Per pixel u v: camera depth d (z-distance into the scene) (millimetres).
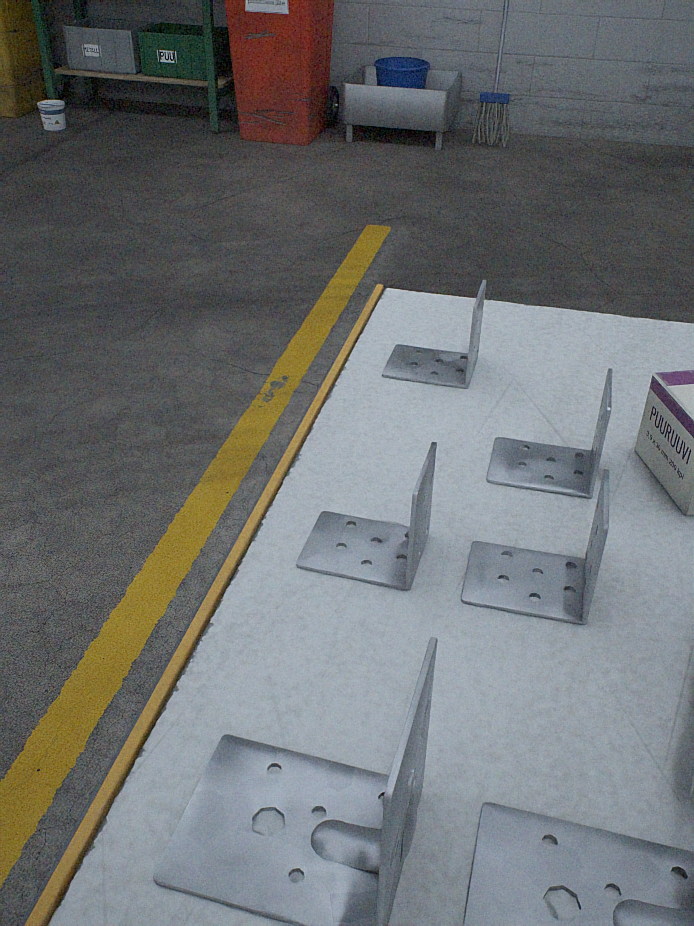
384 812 220
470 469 447
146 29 4974
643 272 3512
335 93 5078
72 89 5567
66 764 1646
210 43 4706
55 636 1901
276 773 302
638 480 442
